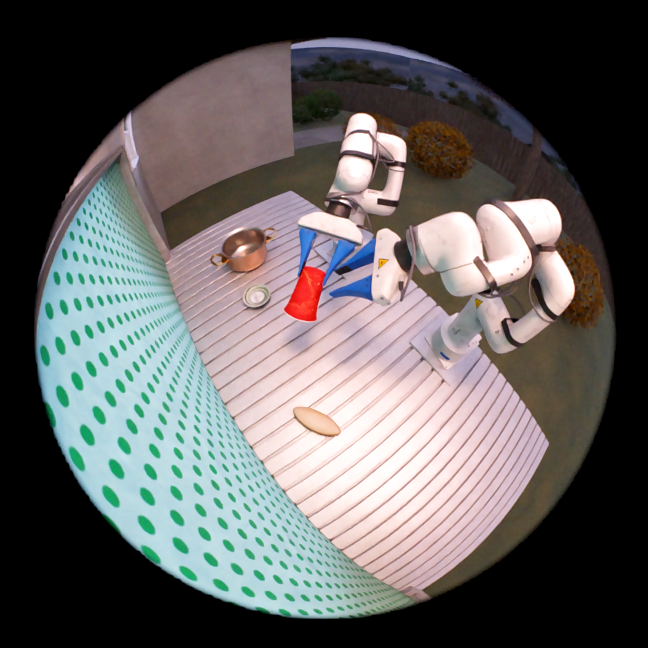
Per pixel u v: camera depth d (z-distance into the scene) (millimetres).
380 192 630
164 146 1791
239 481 324
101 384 144
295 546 270
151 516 95
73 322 126
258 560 160
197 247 931
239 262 785
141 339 304
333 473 532
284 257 884
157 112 1223
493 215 252
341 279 847
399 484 511
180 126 1699
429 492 492
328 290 807
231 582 88
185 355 526
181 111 1494
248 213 1044
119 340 225
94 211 221
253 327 735
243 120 2214
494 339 429
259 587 106
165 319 509
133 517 73
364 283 383
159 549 65
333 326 740
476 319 510
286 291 804
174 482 166
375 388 646
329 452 560
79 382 108
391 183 588
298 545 282
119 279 300
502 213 242
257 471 452
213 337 716
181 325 659
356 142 401
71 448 55
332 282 824
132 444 144
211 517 173
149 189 2054
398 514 466
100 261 232
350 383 653
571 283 232
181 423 283
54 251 66
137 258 466
